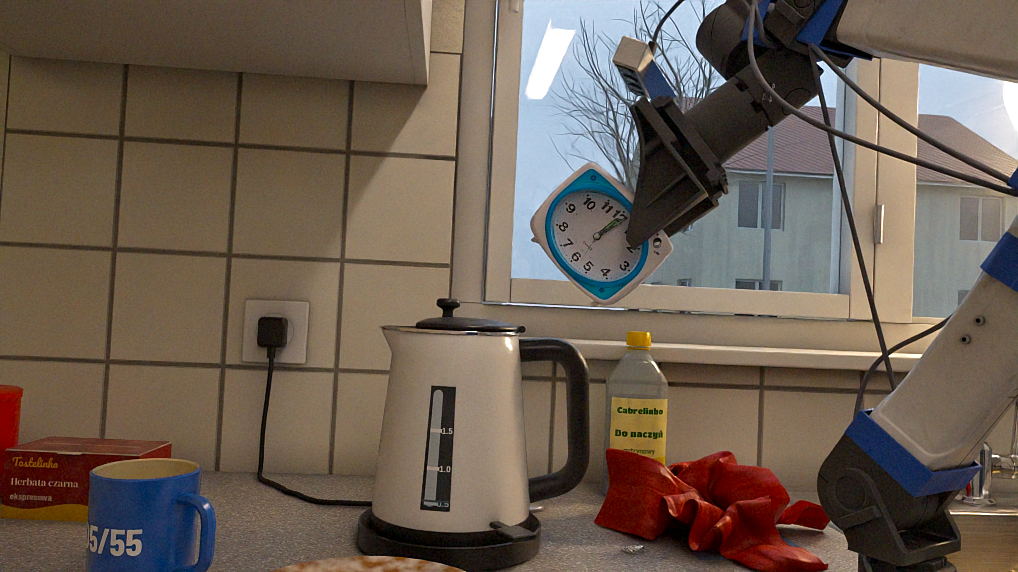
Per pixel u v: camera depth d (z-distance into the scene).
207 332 0.996
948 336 0.493
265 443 0.999
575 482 0.741
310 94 1.018
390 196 1.023
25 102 0.985
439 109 1.032
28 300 0.979
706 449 1.050
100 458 0.751
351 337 1.012
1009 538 0.955
